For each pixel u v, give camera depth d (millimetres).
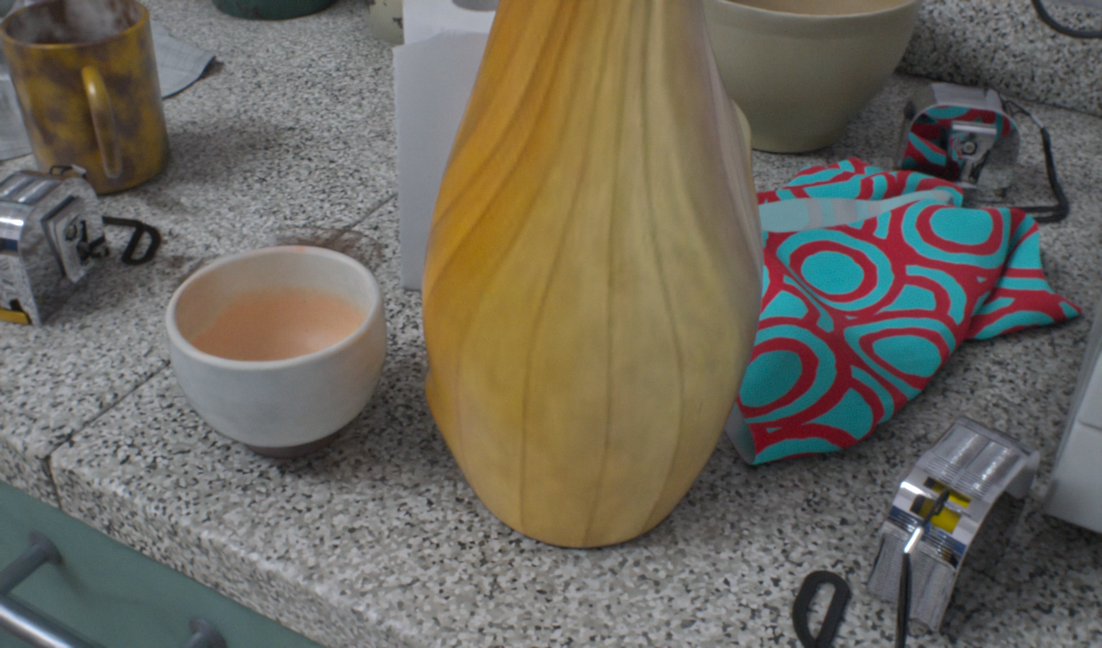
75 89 627
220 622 533
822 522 468
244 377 438
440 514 468
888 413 500
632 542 457
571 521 439
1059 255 639
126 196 672
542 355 391
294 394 445
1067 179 712
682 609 430
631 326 385
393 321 575
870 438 511
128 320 572
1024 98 805
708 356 404
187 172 696
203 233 640
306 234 641
